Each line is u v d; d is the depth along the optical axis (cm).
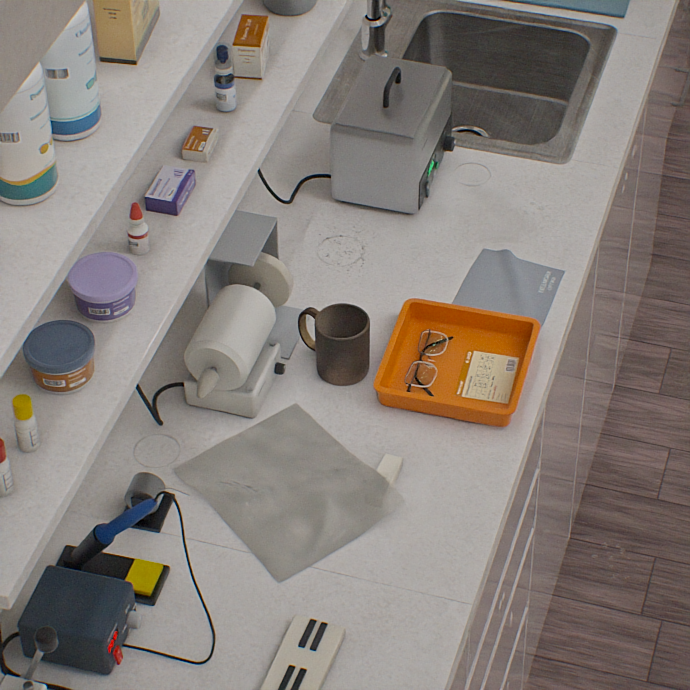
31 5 135.2
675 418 399.0
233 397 271.2
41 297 191.0
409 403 272.7
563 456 323.0
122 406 221.0
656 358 412.6
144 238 237.1
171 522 258.7
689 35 461.4
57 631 235.7
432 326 287.1
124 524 241.5
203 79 267.1
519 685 326.9
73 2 142.3
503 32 351.0
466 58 356.8
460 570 252.0
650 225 401.0
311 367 281.2
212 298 280.5
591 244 301.7
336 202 310.2
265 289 280.3
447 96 310.3
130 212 235.2
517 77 355.9
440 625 245.2
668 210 450.5
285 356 282.4
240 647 242.8
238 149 254.9
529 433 270.7
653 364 411.3
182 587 250.2
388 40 344.5
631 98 331.0
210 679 239.1
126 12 215.9
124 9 215.7
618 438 394.8
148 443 269.9
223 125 259.0
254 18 267.7
